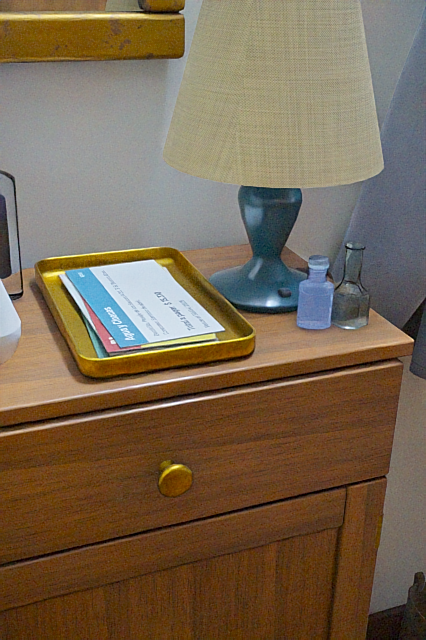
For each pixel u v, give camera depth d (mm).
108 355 765
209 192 1045
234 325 829
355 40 772
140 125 977
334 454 838
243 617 894
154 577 823
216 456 781
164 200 1026
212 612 874
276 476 820
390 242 1035
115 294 869
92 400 714
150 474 761
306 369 789
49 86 920
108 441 729
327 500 860
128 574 799
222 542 829
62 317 799
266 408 781
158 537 795
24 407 693
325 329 842
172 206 1034
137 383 731
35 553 748
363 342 817
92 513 754
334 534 895
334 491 860
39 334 814
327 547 900
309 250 1137
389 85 1080
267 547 865
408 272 1039
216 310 866
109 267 938
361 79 784
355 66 773
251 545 846
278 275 899
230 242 1085
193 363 759
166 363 748
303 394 791
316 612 936
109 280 903
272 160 758
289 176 762
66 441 713
